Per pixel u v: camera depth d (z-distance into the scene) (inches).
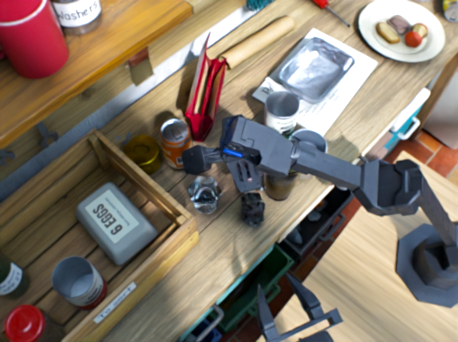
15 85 23.37
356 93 44.23
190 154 33.22
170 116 42.68
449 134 78.69
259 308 29.10
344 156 40.78
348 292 42.19
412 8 49.29
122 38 24.98
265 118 39.12
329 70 44.78
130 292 31.36
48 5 21.25
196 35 44.43
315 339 25.01
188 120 42.48
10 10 20.77
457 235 37.25
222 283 35.21
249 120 29.76
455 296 41.62
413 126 72.26
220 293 35.26
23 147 36.48
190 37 43.92
